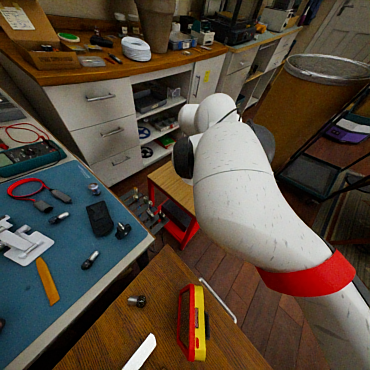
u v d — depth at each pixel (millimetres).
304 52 3169
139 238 493
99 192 563
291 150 1609
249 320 1020
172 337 380
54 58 740
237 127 212
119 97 967
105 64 894
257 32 1907
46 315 382
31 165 600
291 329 1034
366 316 150
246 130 211
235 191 164
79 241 472
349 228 1529
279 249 155
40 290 405
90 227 499
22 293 401
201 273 1122
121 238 482
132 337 373
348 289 155
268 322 1031
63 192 565
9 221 492
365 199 1775
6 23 711
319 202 1530
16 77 941
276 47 2106
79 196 561
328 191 1533
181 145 311
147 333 379
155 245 1193
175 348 372
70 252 454
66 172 619
